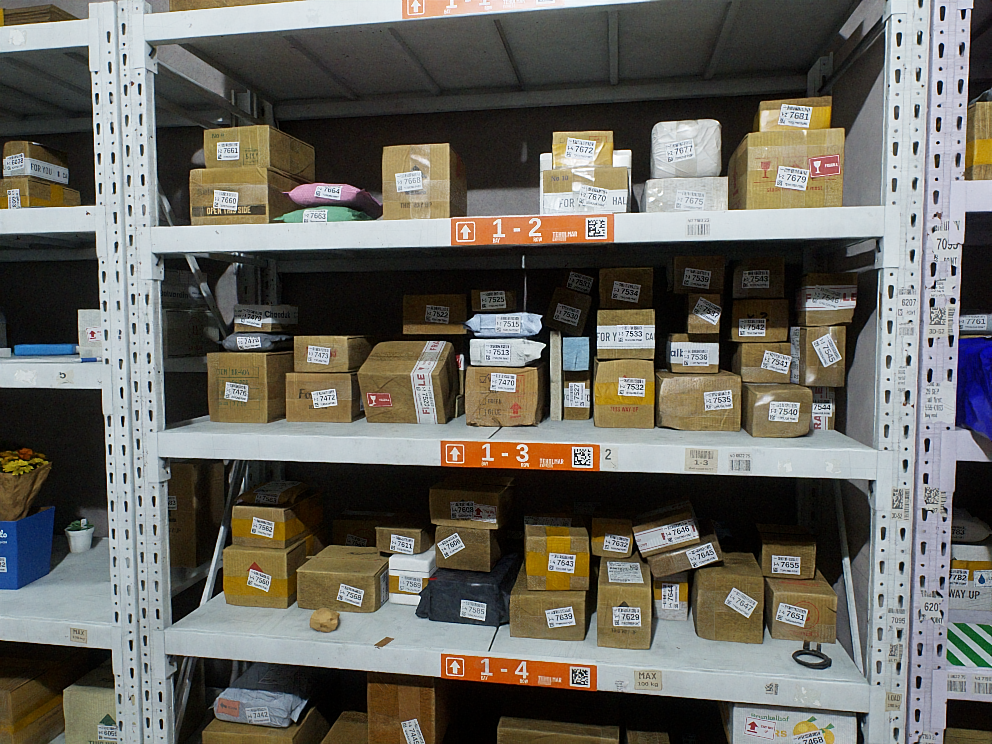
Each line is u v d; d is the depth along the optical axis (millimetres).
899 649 1315
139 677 1603
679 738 1855
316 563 1731
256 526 1718
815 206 1387
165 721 1590
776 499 1933
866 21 1555
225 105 1878
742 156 1455
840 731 1364
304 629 1578
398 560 1708
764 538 1605
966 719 1446
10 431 2331
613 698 1689
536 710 1638
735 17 1514
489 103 1948
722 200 1445
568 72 1843
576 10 1357
